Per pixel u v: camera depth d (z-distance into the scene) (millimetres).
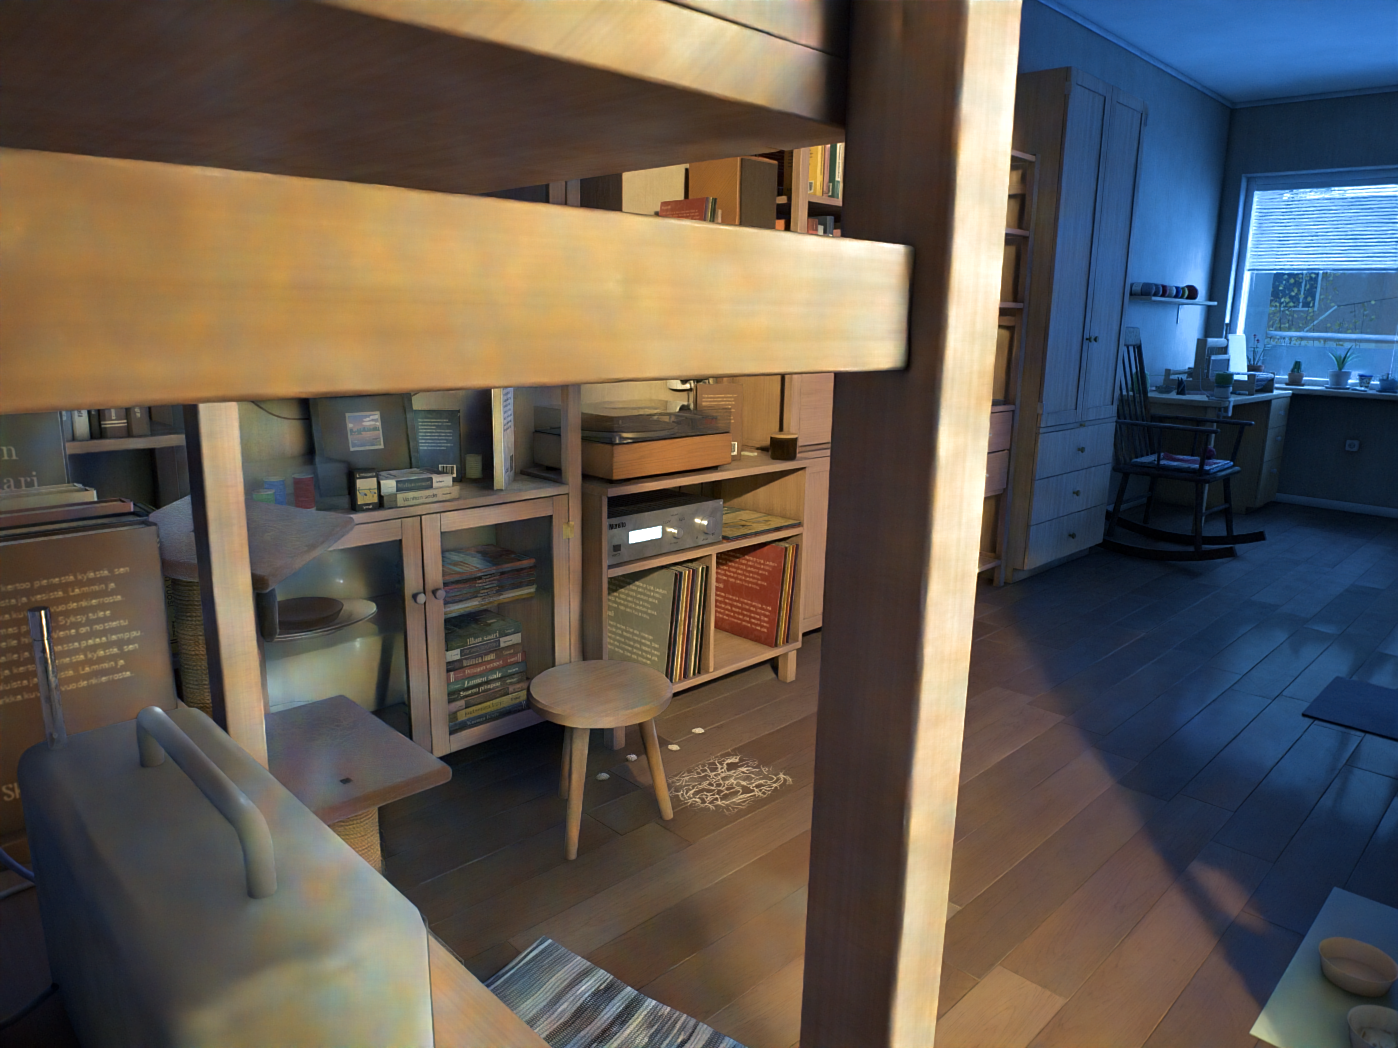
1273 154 5897
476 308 172
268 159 354
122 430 1631
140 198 131
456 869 1919
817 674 3018
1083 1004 1562
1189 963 1665
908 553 284
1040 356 3869
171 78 228
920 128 262
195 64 215
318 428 2085
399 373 164
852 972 323
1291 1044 1466
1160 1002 1567
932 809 307
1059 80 3653
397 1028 390
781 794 2253
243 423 2068
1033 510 3996
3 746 730
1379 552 4799
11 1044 526
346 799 1420
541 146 321
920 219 266
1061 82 3649
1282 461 6110
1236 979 1623
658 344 205
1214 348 6310
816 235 237
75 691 761
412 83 233
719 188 2702
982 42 255
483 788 2251
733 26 244
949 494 281
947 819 316
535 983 1579
